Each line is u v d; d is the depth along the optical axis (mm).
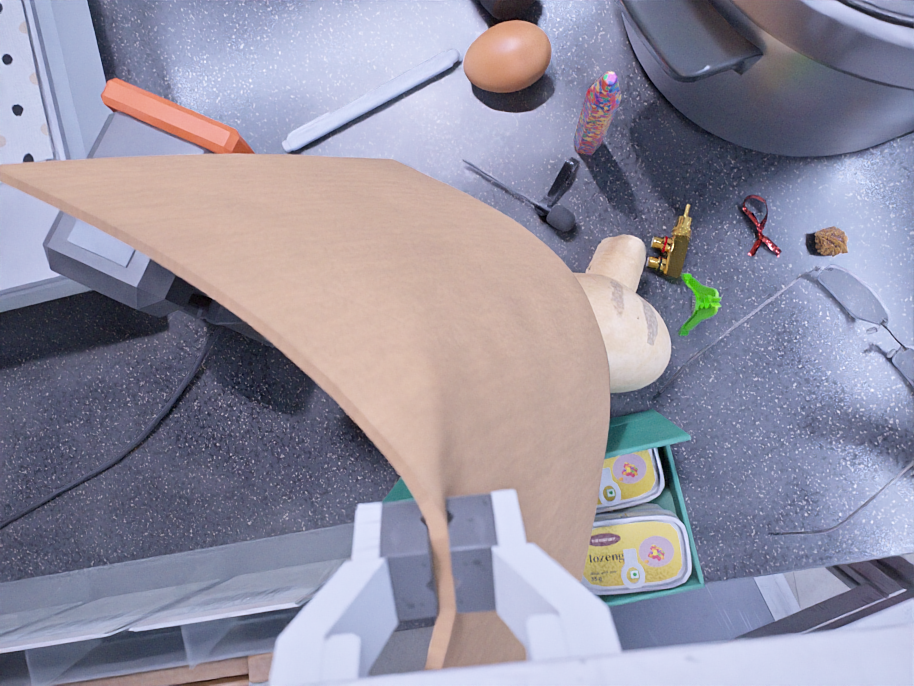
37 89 411
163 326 511
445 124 481
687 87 414
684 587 449
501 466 190
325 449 501
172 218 198
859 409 460
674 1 322
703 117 435
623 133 469
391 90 473
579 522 300
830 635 98
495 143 478
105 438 520
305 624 116
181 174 244
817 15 275
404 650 1433
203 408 510
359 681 98
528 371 227
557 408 249
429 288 208
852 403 460
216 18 496
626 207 471
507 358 217
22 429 527
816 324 460
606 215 472
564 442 254
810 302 460
